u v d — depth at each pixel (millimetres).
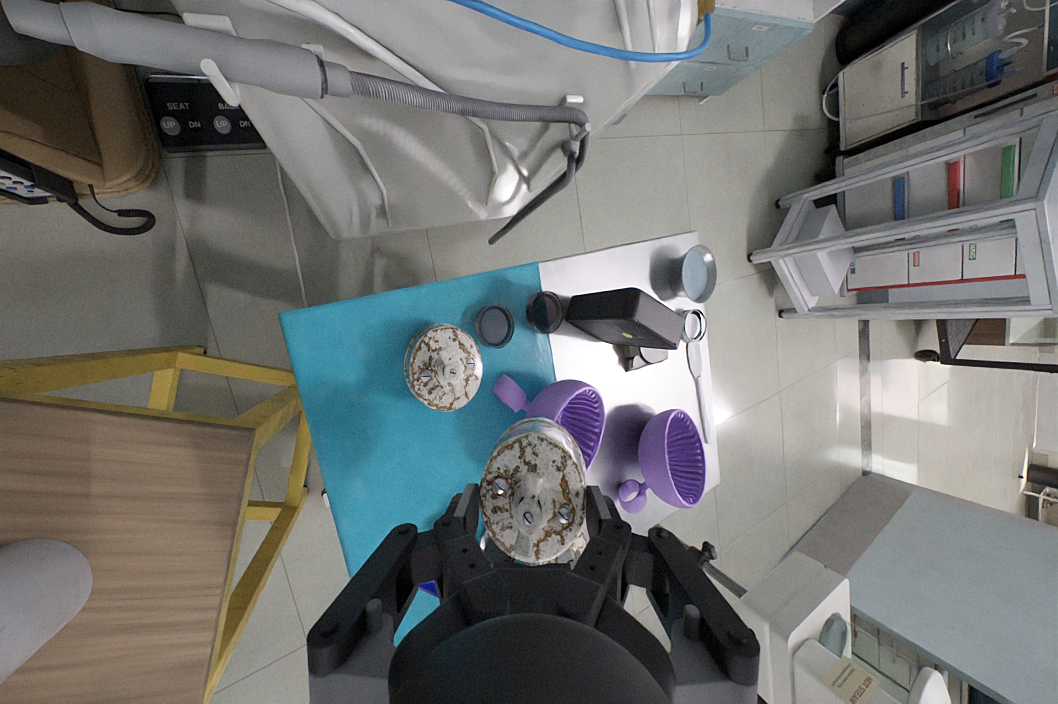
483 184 719
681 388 463
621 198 1363
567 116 431
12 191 619
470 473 346
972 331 2706
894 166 1345
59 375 476
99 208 771
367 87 295
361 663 98
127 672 379
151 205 805
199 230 843
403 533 145
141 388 818
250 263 889
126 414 371
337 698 96
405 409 316
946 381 2857
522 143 549
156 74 731
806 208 1635
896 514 2009
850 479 2285
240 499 417
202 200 842
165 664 392
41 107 643
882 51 1598
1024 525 1778
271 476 938
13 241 722
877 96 1642
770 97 1698
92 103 721
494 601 100
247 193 877
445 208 793
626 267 412
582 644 67
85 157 703
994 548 1692
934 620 1520
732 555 1809
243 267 884
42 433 341
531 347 365
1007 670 1315
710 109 1534
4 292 721
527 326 362
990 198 1350
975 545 1731
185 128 799
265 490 934
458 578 113
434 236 1076
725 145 1588
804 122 1826
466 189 725
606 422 414
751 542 1872
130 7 770
